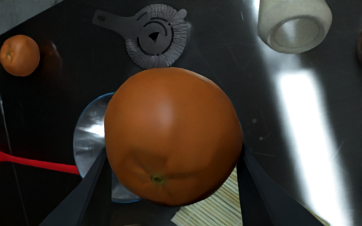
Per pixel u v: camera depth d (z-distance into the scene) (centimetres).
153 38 43.2
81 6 46.9
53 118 48.5
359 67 35.1
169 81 12.5
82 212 11.3
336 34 35.9
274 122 38.3
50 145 48.7
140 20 42.5
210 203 40.0
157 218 43.0
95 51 46.1
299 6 27.1
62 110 47.9
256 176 12.9
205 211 40.0
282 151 37.9
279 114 38.1
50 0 160.8
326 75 36.3
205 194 13.3
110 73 45.2
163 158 12.0
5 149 51.9
